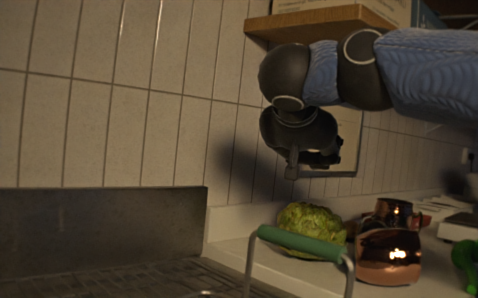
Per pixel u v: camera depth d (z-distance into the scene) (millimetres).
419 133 1482
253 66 828
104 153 624
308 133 543
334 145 608
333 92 419
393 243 582
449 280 649
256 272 677
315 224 681
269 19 744
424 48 343
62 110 568
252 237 361
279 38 813
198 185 755
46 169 560
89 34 581
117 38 615
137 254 659
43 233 544
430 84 338
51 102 555
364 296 562
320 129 546
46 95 548
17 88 517
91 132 604
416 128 1454
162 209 686
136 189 646
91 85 595
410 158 1442
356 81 389
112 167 636
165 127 698
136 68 645
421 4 846
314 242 315
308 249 316
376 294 572
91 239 598
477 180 1698
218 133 784
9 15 493
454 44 329
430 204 1341
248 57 816
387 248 579
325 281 617
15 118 520
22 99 524
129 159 656
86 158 603
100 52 598
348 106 1071
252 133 848
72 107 578
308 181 1005
